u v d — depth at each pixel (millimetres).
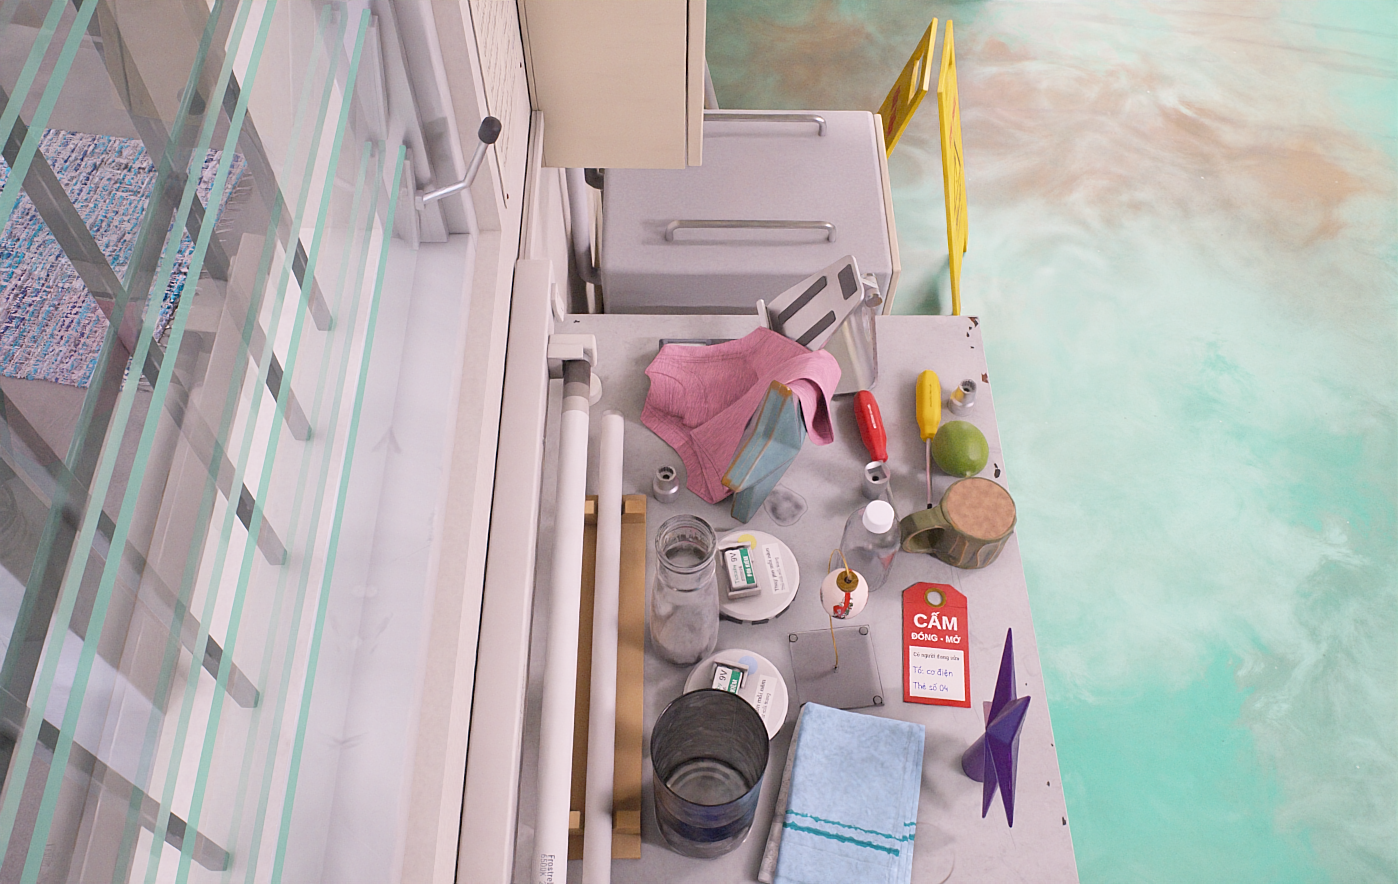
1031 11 3146
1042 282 2641
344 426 963
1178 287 2648
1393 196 2829
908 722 1194
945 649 1260
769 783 1178
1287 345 2571
